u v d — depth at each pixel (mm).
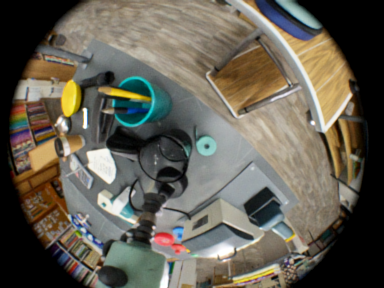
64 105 239
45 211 1136
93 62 220
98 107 191
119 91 96
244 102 890
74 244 1211
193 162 255
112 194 332
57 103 1391
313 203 1169
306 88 136
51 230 1010
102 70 225
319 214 1213
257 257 1839
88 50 209
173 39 920
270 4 62
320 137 912
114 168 290
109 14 800
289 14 59
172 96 224
